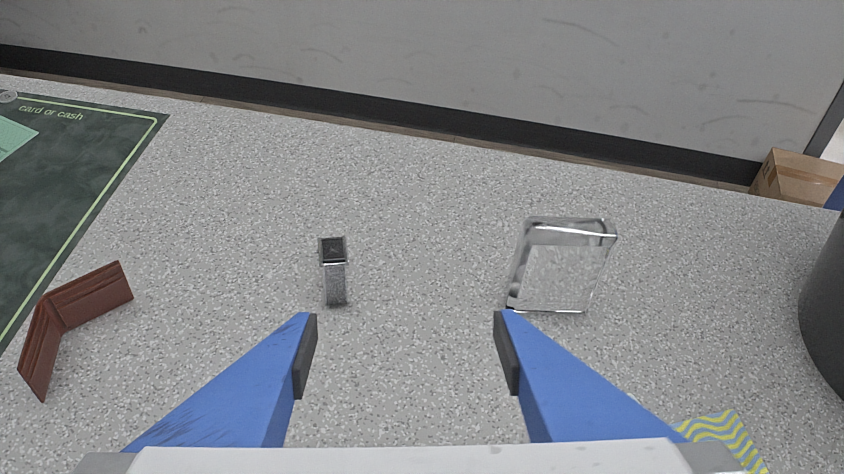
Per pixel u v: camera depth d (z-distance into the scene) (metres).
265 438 0.117
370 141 0.776
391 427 0.527
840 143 2.437
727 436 0.536
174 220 0.667
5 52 2.358
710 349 0.601
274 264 0.637
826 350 0.574
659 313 0.627
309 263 0.641
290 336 0.160
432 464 0.084
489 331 0.600
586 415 0.123
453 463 0.085
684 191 0.754
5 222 0.647
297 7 2.038
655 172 2.222
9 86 0.809
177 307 0.593
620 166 2.230
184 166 0.724
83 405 0.517
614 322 0.616
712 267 0.674
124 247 0.637
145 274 0.616
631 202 0.734
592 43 1.953
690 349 0.600
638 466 0.083
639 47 1.934
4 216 0.653
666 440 0.089
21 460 0.479
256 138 0.766
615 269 0.663
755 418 0.552
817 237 0.717
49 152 0.726
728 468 0.102
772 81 1.926
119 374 0.540
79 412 0.513
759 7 1.773
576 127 2.179
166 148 0.743
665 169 2.227
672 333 0.611
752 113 2.017
